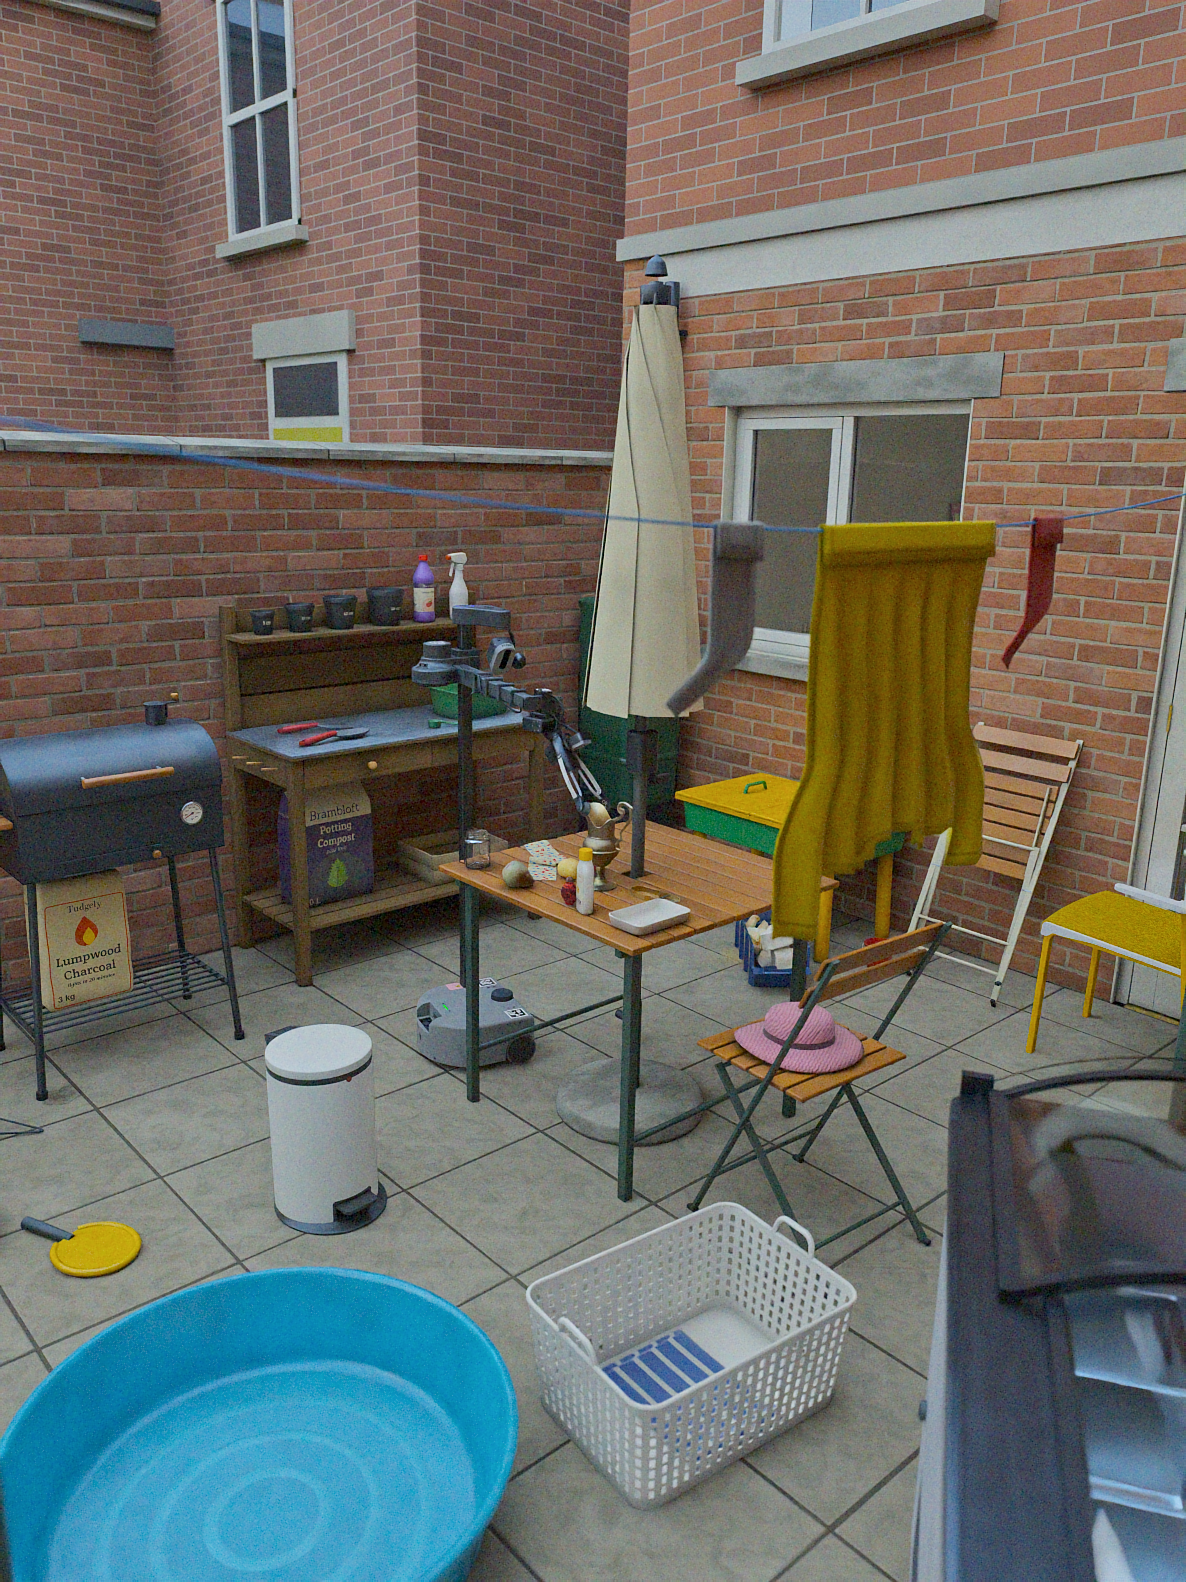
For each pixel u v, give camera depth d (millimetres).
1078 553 4193
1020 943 4597
